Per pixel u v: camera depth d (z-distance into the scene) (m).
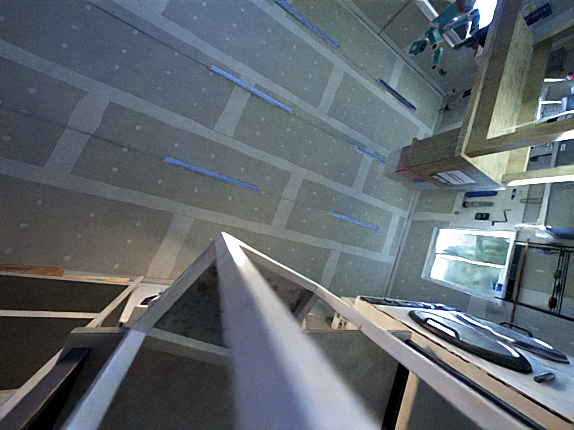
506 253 5.999
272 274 0.566
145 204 1.926
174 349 0.435
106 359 0.471
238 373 0.089
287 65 2.521
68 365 0.399
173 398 0.535
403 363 0.317
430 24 1.708
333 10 2.796
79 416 0.235
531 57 1.543
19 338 0.704
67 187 1.686
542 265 2.062
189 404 0.553
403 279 3.285
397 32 3.074
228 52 2.210
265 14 2.377
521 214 2.338
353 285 3.128
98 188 1.773
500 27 1.275
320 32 2.649
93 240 1.770
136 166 1.886
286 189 2.571
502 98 1.352
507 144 0.992
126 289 1.072
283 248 2.581
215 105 2.170
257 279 0.189
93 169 1.754
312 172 2.733
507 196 2.515
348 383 0.808
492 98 1.146
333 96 2.843
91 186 1.752
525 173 1.281
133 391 0.496
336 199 2.927
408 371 0.912
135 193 1.889
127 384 0.490
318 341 0.736
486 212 2.641
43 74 1.605
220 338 0.510
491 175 1.319
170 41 1.971
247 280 0.164
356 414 0.067
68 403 0.445
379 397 0.891
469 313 2.411
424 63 3.443
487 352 0.875
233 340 0.111
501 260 6.341
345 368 0.798
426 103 3.780
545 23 2.545
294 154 2.605
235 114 2.264
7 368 0.694
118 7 1.792
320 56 2.728
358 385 0.832
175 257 2.051
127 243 1.876
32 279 0.967
